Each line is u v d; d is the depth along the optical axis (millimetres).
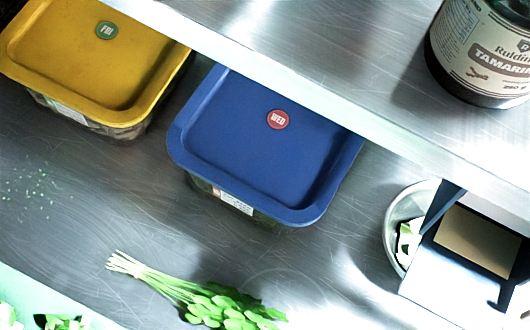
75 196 770
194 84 854
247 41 383
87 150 797
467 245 484
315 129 734
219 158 705
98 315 702
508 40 323
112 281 732
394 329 746
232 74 752
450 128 373
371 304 756
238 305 721
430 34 377
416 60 391
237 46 383
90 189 776
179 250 757
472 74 355
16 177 772
